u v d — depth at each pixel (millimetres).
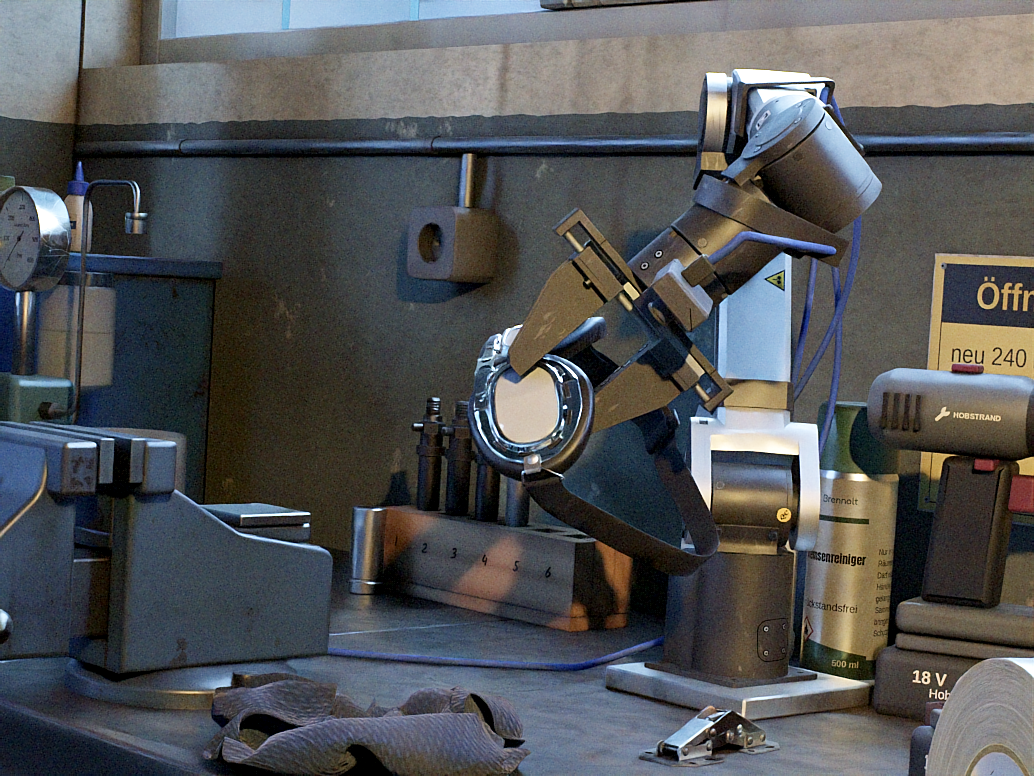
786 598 1558
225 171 2528
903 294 1821
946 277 1784
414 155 2281
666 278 1287
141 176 2655
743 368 1587
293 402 2432
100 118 2722
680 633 1583
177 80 2599
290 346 2436
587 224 1358
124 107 2683
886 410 1546
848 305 1864
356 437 2350
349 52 2489
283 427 2445
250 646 1477
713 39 1977
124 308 2343
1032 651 1504
